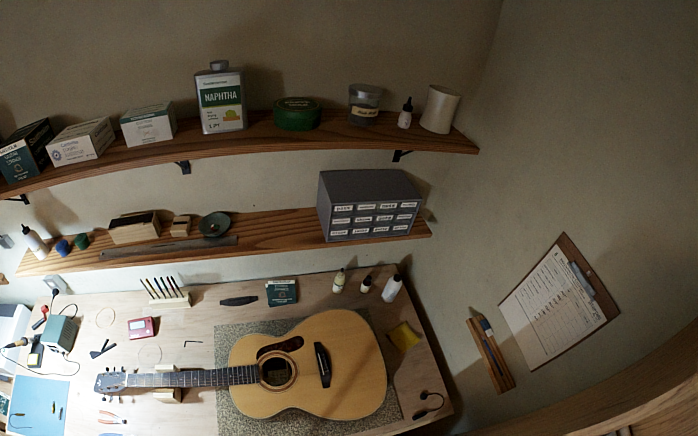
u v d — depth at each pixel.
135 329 0.899
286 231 0.828
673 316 0.197
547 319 0.515
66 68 0.403
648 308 0.256
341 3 0.460
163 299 0.979
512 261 0.644
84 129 0.449
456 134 0.634
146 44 0.440
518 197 0.600
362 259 1.187
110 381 0.723
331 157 0.781
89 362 0.800
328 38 0.523
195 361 0.878
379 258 1.206
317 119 0.548
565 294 0.464
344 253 1.132
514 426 0.462
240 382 0.756
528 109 0.504
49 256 0.688
